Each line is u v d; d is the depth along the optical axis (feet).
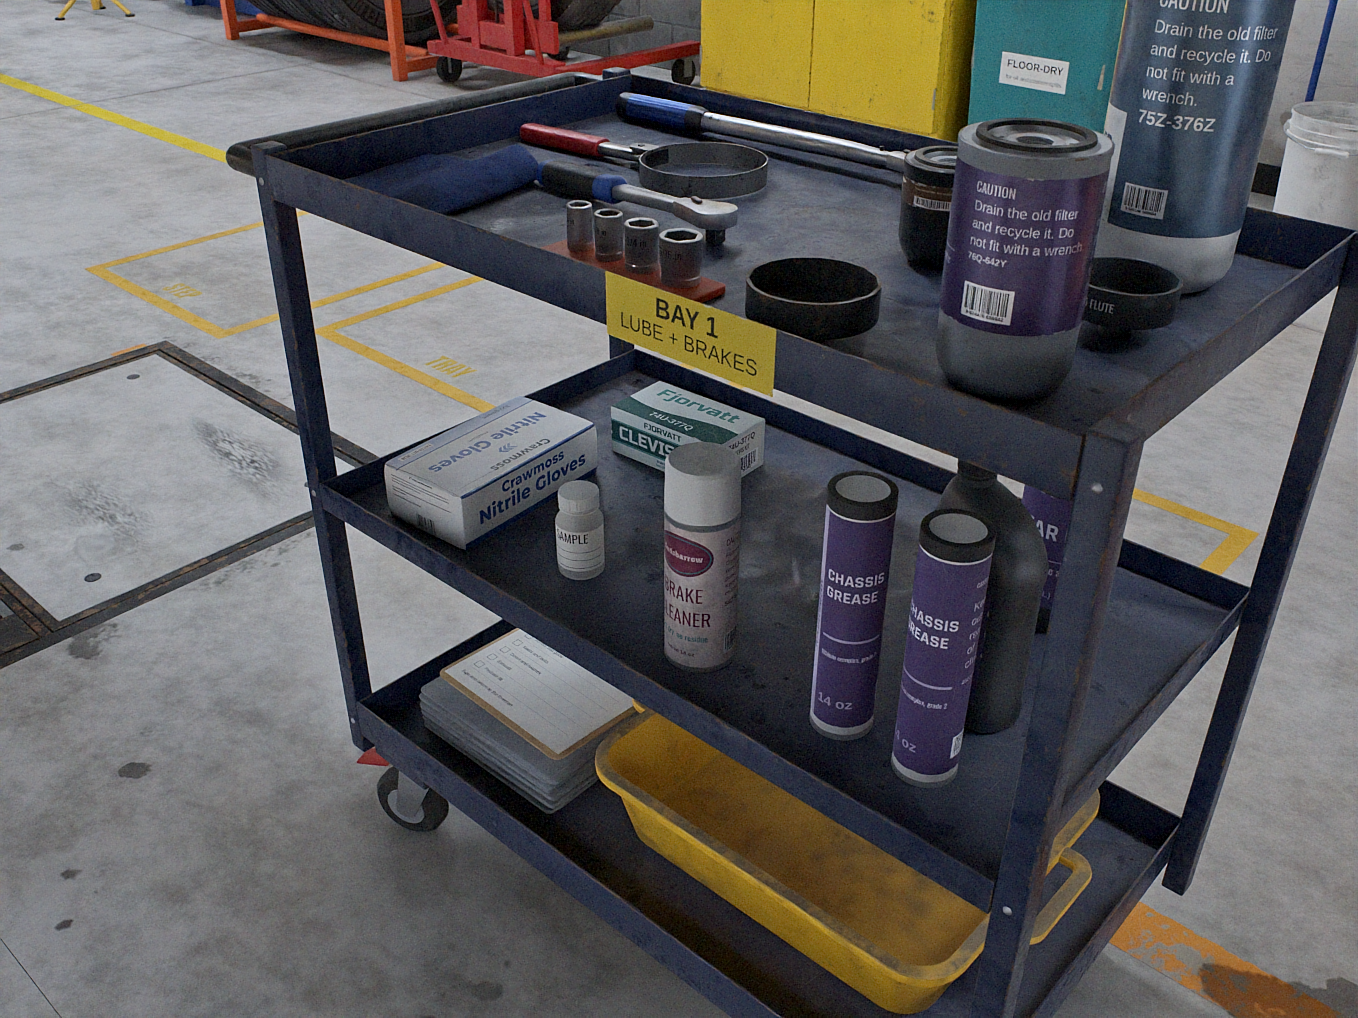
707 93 4.659
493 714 4.857
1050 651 2.517
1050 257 2.471
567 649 3.750
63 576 6.976
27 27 21.346
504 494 4.316
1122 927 4.935
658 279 3.243
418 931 4.887
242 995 4.619
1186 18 2.868
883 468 4.786
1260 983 4.707
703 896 4.350
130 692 6.114
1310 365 9.641
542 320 10.230
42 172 13.787
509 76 18.139
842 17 14.377
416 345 9.770
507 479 4.305
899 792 3.281
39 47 19.840
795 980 4.051
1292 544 3.713
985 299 2.546
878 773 3.342
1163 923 4.953
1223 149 2.996
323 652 6.408
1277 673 6.340
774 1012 3.757
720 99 4.628
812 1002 3.979
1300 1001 4.637
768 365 2.739
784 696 3.614
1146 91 2.997
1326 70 12.656
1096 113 12.978
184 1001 4.591
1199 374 2.682
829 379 2.637
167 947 4.801
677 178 3.889
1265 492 7.932
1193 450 8.410
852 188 4.037
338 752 5.765
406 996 4.627
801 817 4.664
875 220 3.756
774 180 4.104
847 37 14.435
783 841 4.559
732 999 3.889
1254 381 9.374
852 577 3.172
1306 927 4.940
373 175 4.029
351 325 10.103
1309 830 5.397
